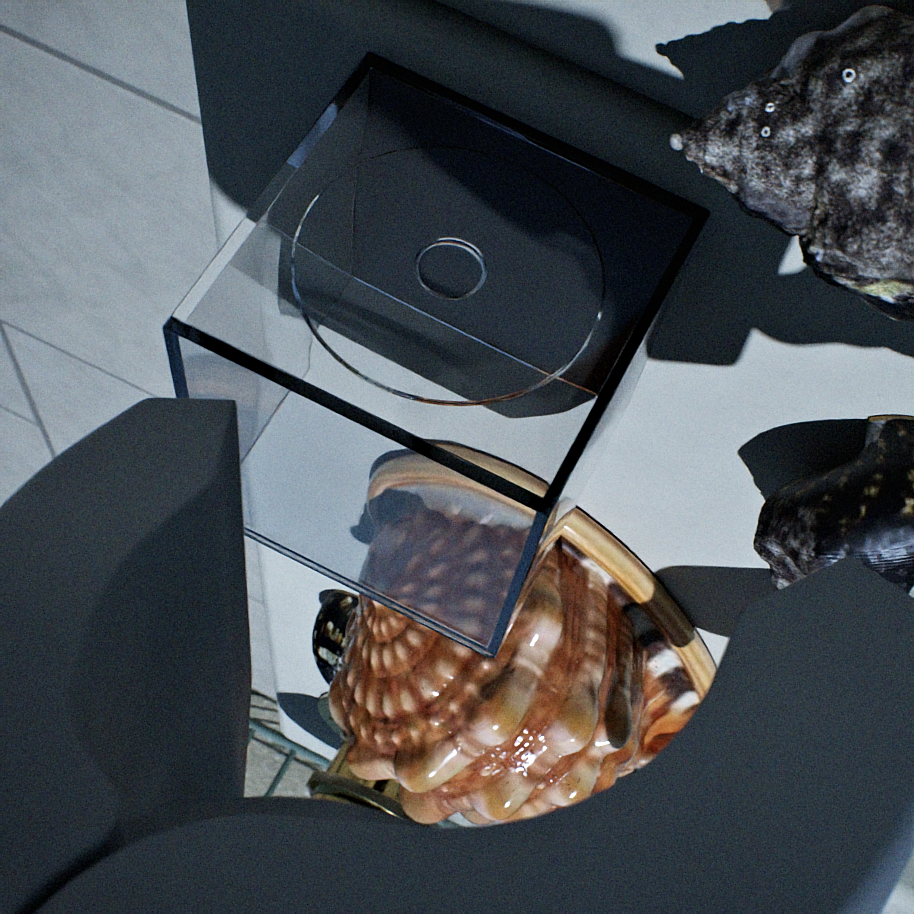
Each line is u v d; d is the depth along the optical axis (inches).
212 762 7.24
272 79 11.04
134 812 6.24
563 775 14.96
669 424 12.68
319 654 20.56
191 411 6.80
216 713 7.07
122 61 46.32
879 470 10.80
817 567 10.93
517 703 13.85
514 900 4.37
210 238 53.62
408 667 14.43
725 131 7.81
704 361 11.61
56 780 4.56
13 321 69.53
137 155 50.92
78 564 5.44
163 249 56.08
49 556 5.47
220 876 4.34
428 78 10.19
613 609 15.50
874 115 7.38
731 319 10.97
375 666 14.73
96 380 71.32
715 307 10.93
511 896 4.38
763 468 12.59
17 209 58.96
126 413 6.73
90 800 4.51
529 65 9.89
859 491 10.78
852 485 10.84
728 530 13.85
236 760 7.64
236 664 7.44
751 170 7.78
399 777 14.43
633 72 9.23
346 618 20.31
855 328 10.38
